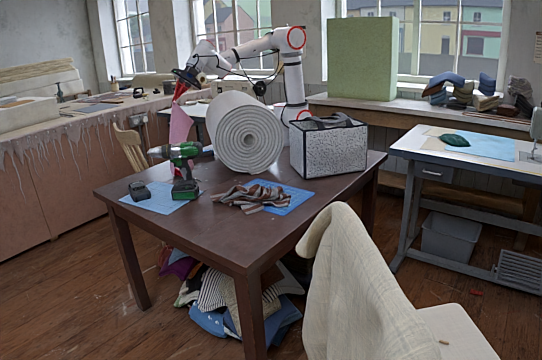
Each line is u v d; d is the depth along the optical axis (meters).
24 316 1.651
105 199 1.387
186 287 1.707
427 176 1.581
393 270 1.912
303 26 2.847
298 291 1.512
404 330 0.462
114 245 2.355
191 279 1.654
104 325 1.625
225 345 1.514
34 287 1.895
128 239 1.569
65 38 4.886
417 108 2.150
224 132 1.433
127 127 2.773
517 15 1.823
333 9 2.843
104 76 5.339
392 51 2.253
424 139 1.755
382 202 2.777
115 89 4.053
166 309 1.745
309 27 2.817
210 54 1.426
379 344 0.595
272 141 1.501
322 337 1.077
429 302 1.672
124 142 2.027
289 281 1.498
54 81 4.439
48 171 2.291
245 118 1.427
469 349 0.855
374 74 2.373
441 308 1.030
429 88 2.174
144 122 2.850
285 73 1.674
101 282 1.959
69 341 1.508
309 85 3.037
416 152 1.564
